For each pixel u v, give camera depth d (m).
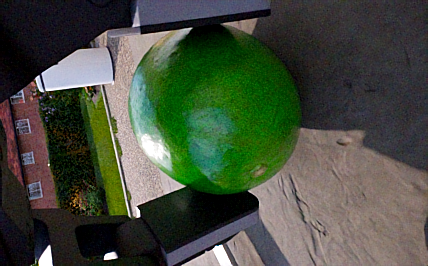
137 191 2.494
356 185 0.076
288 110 0.066
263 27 0.096
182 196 0.092
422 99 0.059
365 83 0.069
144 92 0.076
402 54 0.061
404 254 0.069
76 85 2.400
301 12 0.081
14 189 0.062
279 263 0.113
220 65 0.066
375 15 0.064
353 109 0.073
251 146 0.063
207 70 0.066
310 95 0.084
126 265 0.067
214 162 0.066
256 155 0.065
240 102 0.062
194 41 0.073
